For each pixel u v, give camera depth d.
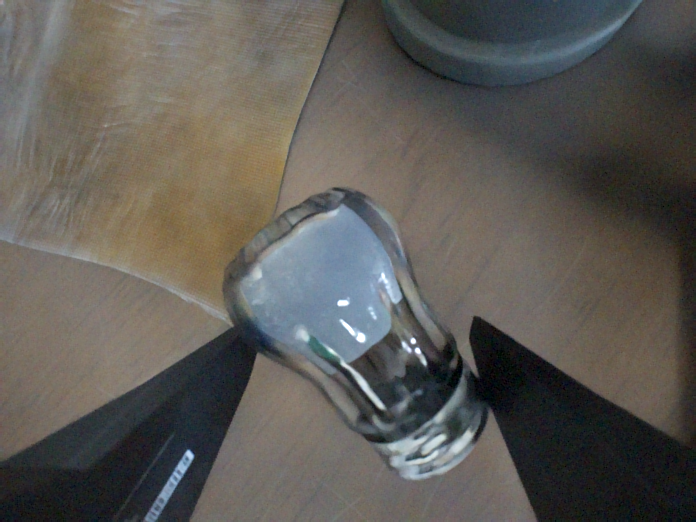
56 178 0.146
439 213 0.118
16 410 0.135
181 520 0.065
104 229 0.138
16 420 0.135
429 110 0.125
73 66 0.148
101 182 0.143
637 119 0.112
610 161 0.111
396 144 0.125
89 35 0.151
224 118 0.137
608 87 0.115
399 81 0.129
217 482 0.117
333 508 0.109
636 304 0.103
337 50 0.136
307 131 0.133
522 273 0.111
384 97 0.129
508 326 0.109
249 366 0.091
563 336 0.106
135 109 0.146
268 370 0.120
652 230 0.106
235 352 0.082
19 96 0.159
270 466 0.115
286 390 0.118
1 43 0.166
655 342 0.101
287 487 0.113
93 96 0.149
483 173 0.118
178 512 0.064
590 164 0.112
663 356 0.100
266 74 0.136
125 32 0.154
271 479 0.114
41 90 0.146
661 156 0.109
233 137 0.135
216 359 0.074
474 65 0.114
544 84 0.119
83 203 0.142
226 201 0.130
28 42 0.163
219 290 0.125
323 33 0.136
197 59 0.145
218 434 0.077
